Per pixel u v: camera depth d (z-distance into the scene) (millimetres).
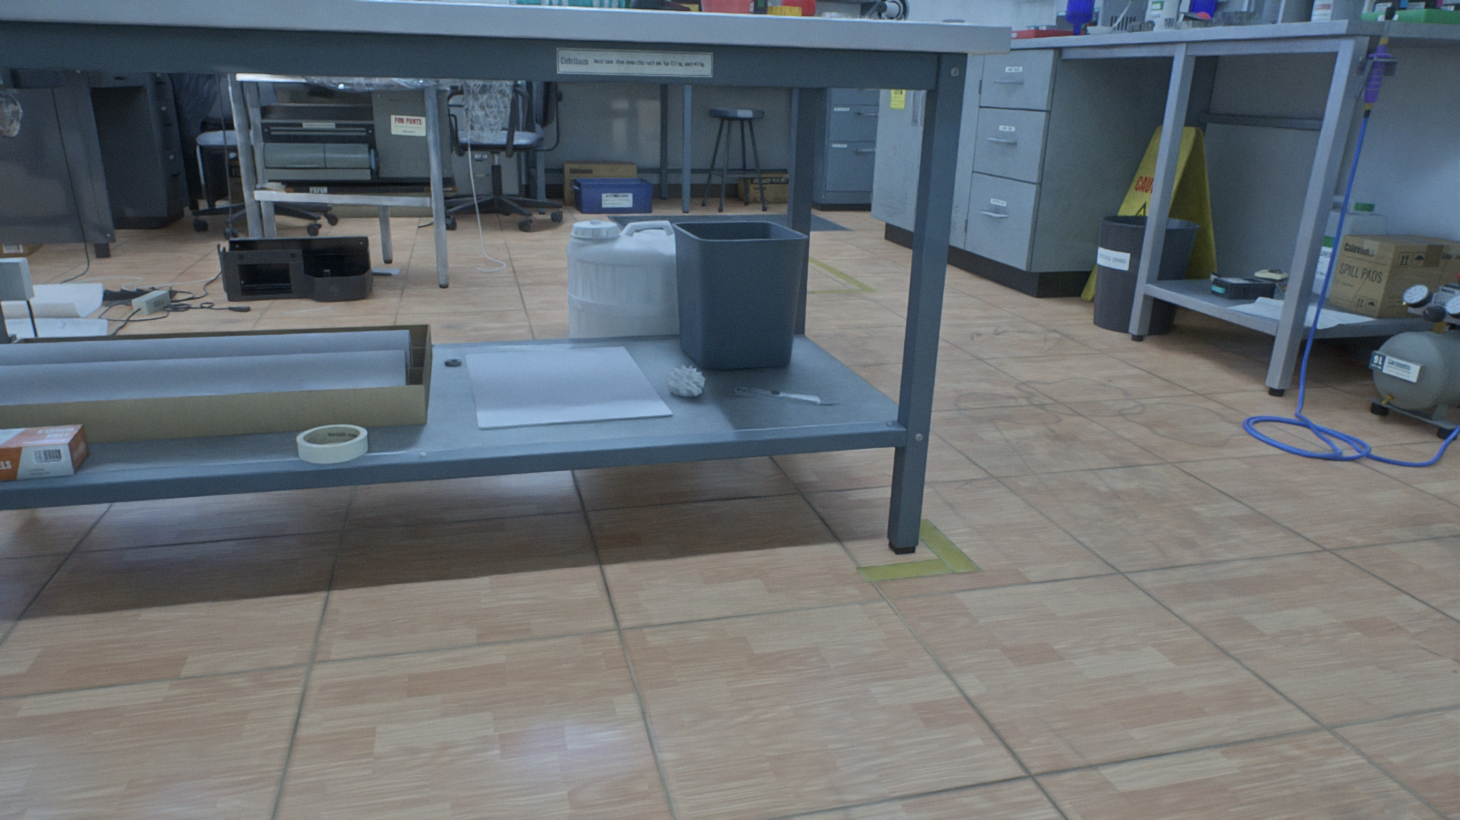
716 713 1181
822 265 4074
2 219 3729
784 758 1105
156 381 1388
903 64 1329
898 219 4473
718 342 1762
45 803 1010
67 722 1135
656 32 1193
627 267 1990
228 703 1177
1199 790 1071
